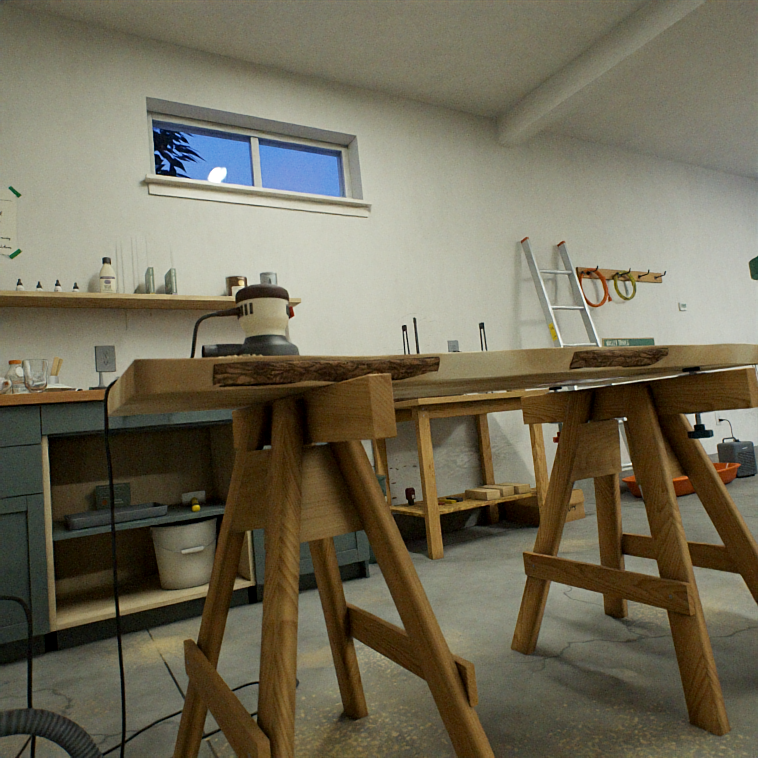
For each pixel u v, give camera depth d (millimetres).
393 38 3134
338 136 3488
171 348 2809
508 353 1045
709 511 1446
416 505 3144
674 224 5004
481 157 3982
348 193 3564
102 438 2594
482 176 3964
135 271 2772
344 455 1000
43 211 2610
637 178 4827
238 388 834
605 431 1619
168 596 2214
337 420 876
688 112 4278
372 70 3397
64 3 2667
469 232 3842
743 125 4576
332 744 1237
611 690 1350
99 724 1434
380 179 3543
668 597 1253
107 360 2657
